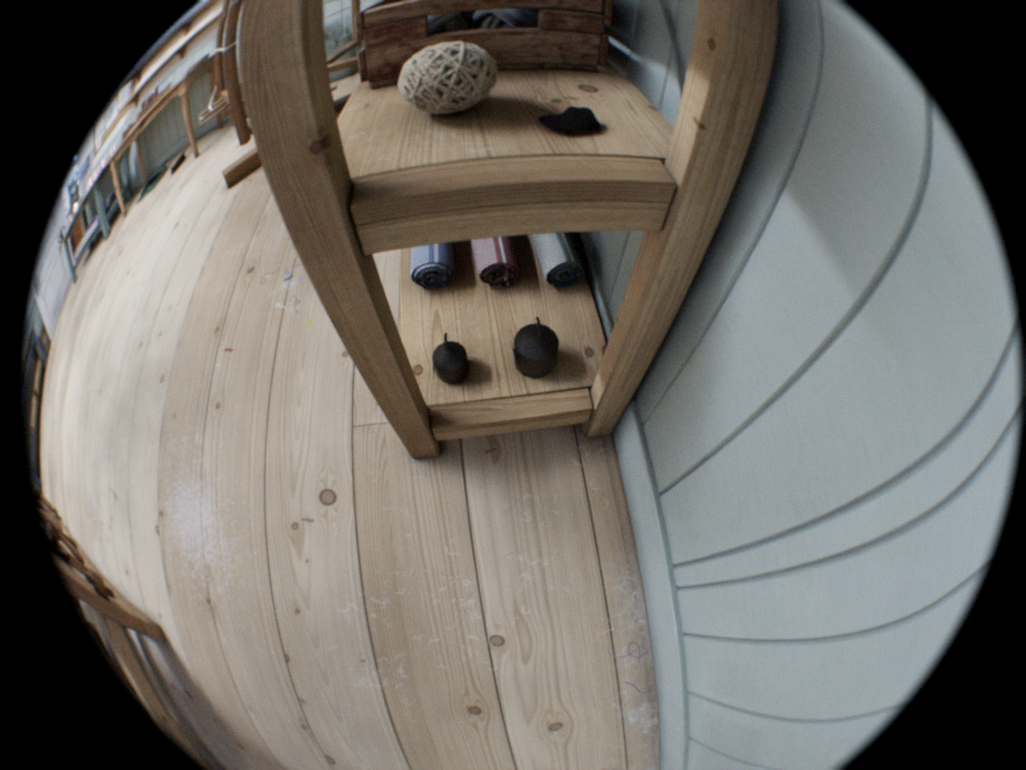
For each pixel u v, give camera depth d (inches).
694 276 14.18
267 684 16.64
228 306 30.06
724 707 10.98
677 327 16.29
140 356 27.63
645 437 21.36
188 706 10.09
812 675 6.27
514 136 10.54
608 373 19.32
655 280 13.28
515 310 25.10
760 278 10.22
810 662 6.71
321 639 19.33
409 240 10.68
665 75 11.67
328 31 41.58
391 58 11.73
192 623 17.36
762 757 5.82
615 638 20.39
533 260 26.93
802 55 4.27
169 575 18.83
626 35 12.99
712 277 12.93
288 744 13.61
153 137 40.29
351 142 10.65
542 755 16.31
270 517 22.62
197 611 18.11
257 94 5.08
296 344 28.35
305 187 8.01
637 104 12.26
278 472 24.03
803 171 6.98
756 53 5.27
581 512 23.86
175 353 27.84
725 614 12.80
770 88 6.58
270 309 29.81
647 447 21.14
